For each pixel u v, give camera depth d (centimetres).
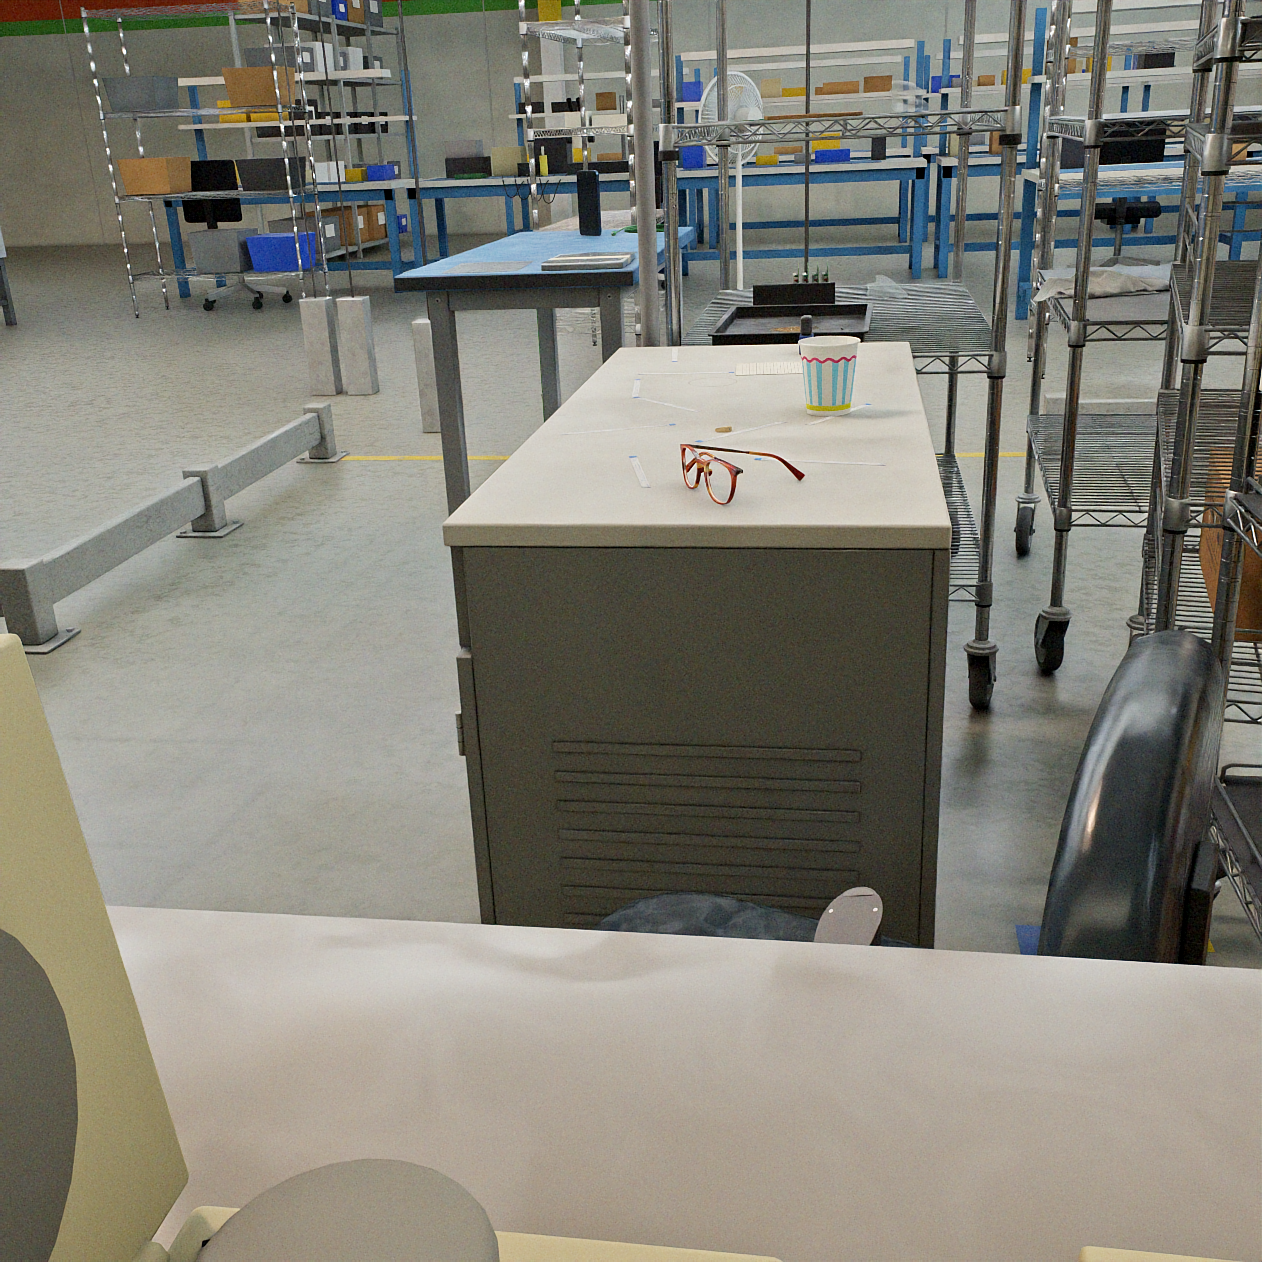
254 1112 22.8
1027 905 197.6
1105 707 70.4
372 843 223.3
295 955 27.1
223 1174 21.5
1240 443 156.2
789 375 202.2
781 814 138.9
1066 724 254.6
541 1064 23.7
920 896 140.3
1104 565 341.0
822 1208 20.3
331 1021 25.1
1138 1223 19.8
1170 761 65.7
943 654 130.3
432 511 418.5
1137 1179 20.6
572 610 134.9
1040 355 337.8
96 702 285.6
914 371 200.7
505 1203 20.7
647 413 180.4
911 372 199.9
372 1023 25.0
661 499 138.7
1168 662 73.7
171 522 381.0
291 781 246.3
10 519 430.8
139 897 210.8
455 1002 25.4
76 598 352.3
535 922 149.0
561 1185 21.0
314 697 282.9
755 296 302.4
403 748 257.4
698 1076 23.2
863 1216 20.1
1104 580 330.3
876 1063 23.3
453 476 264.7
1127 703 69.8
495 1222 20.3
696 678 135.4
